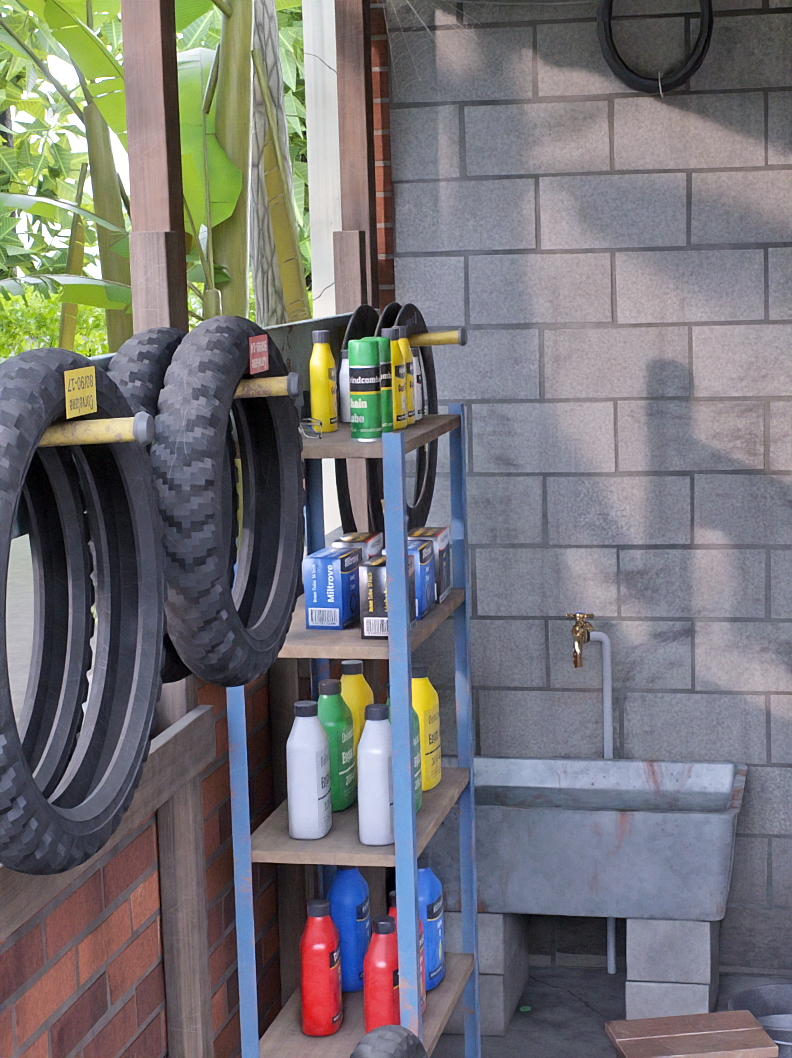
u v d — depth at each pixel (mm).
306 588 3373
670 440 4912
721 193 4804
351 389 3238
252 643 2781
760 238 4801
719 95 4774
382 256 4998
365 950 3672
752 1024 4027
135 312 3123
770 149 4768
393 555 3187
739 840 5018
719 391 4871
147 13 3349
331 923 3476
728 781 4923
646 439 4923
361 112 4811
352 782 3561
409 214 4963
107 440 2190
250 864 3310
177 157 3429
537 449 4981
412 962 3277
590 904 4620
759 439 4868
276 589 2958
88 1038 2960
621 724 5038
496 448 5001
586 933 5130
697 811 4524
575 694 5049
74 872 2656
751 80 4755
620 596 4993
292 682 3864
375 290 4904
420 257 4975
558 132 4863
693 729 5001
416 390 3591
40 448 2361
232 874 3659
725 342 4852
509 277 4936
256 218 11597
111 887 3046
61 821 2150
